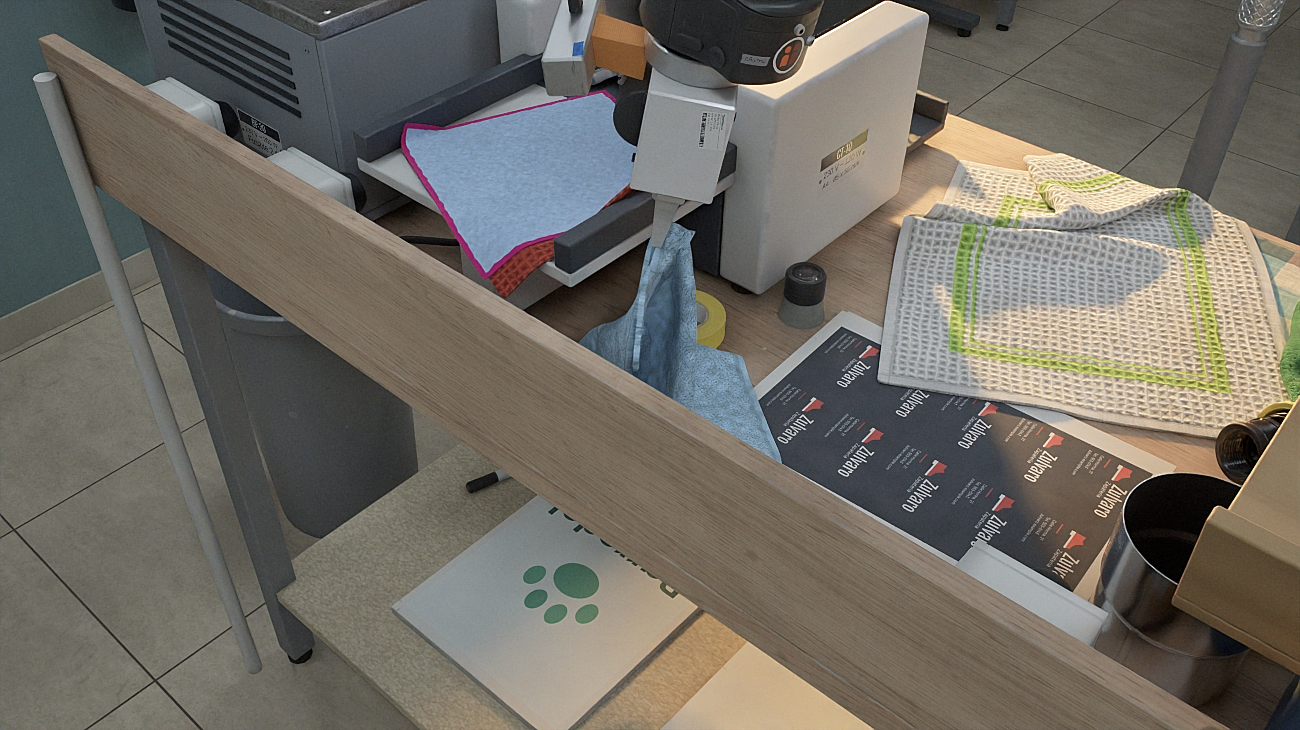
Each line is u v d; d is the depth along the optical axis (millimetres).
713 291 1040
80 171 1188
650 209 886
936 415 914
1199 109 3156
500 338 810
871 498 845
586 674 1537
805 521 678
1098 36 3499
